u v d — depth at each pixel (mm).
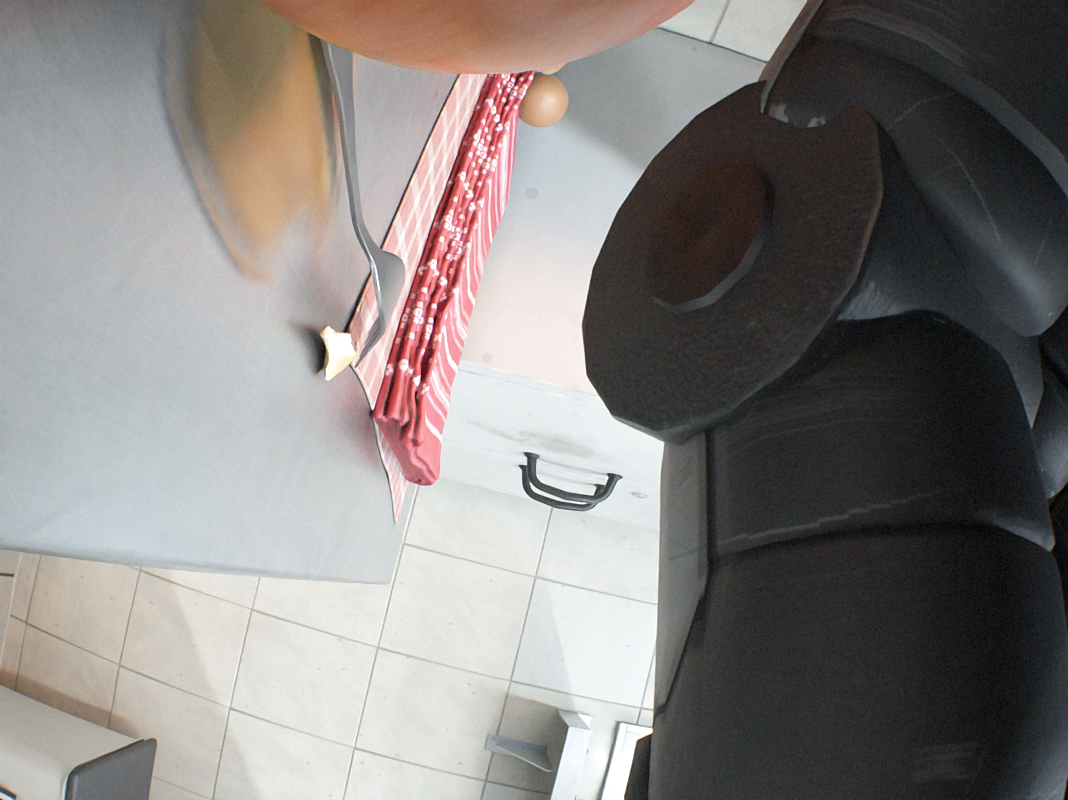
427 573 1282
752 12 644
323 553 279
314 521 253
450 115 291
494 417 758
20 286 68
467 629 1267
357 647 1240
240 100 108
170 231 102
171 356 115
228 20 93
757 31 669
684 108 679
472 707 1238
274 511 200
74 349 84
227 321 136
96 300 86
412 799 1188
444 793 1197
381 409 306
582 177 647
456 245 331
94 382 91
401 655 1245
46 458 82
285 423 192
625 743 1237
